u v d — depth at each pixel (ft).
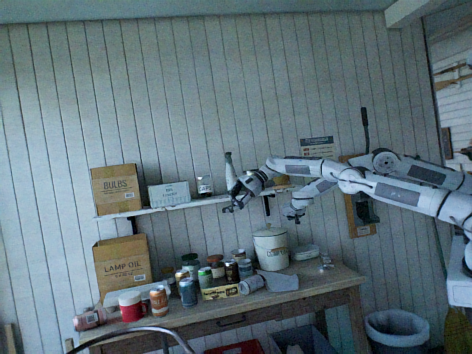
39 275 5.358
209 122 5.969
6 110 5.257
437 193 3.103
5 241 5.253
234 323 4.395
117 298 4.659
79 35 5.496
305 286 4.716
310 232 6.388
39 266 5.358
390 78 6.783
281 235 5.534
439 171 4.047
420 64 6.944
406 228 6.858
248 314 4.559
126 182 5.144
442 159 7.133
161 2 5.277
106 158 5.590
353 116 6.594
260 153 6.173
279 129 6.257
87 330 4.208
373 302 6.685
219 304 4.491
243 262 5.613
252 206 6.138
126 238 5.556
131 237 5.573
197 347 5.914
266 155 6.198
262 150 6.182
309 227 6.384
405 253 6.848
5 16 5.033
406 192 3.262
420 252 6.932
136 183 5.177
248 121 6.126
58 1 4.829
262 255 5.590
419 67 6.938
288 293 4.556
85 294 5.511
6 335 5.131
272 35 6.231
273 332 6.223
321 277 4.973
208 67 5.966
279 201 6.253
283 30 6.278
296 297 4.573
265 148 6.194
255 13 6.139
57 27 5.424
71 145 5.470
